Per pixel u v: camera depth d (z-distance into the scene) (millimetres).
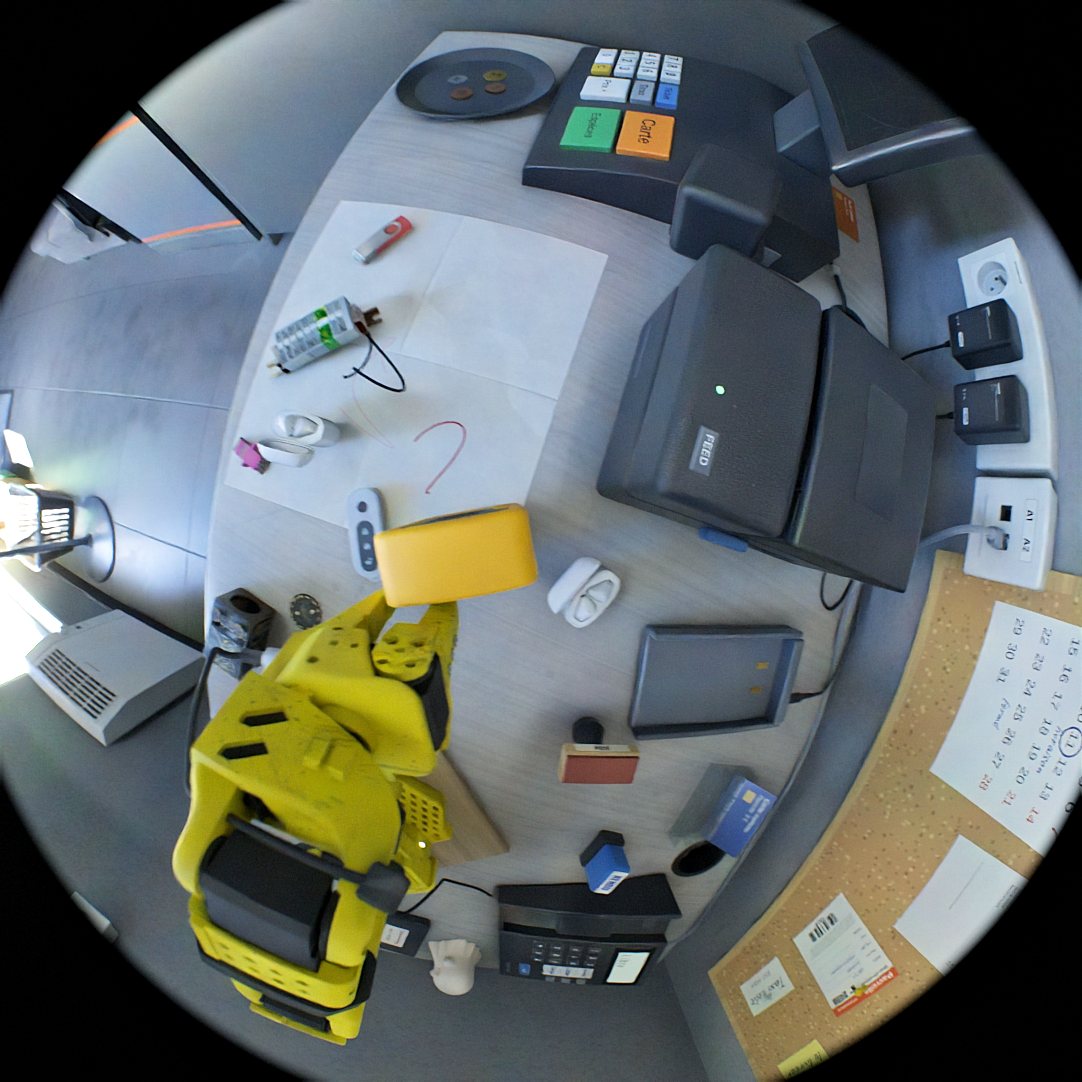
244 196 620
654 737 308
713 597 332
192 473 962
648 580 325
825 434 180
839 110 129
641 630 329
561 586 265
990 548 187
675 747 344
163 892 256
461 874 343
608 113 232
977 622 202
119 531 943
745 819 323
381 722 120
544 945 317
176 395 928
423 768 128
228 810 71
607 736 336
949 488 264
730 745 350
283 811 80
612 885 295
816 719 355
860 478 185
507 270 291
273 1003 66
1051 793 73
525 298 295
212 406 949
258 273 916
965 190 157
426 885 252
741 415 176
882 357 180
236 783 77
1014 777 115
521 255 291
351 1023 65
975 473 231
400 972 332
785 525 194
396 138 264
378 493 298
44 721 344
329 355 286
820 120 150
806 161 214
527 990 346
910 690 258
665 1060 203
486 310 294
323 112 394
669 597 328
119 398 893
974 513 207
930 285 264
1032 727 117
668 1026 271
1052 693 108
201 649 979
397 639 138
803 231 234
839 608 347
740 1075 126
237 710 94
